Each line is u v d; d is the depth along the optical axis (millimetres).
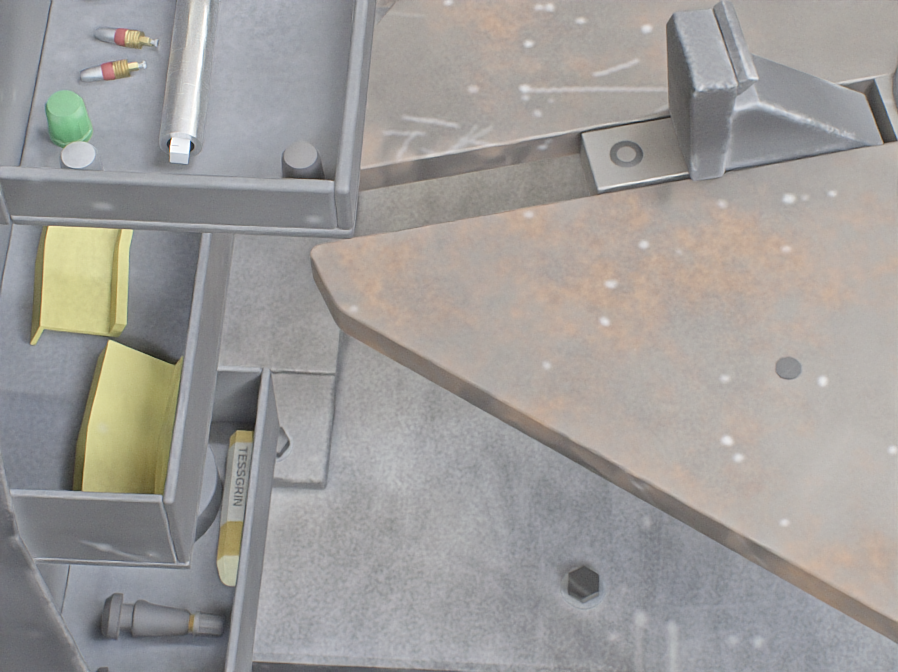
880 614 952
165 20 614
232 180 563
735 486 983
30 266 819
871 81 1100
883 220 1054
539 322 1028
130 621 928
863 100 1098
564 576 1196
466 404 1254
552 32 1116
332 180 585
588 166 1079
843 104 1084
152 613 928
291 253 1293
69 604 947
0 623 797
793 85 1064
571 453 1006
